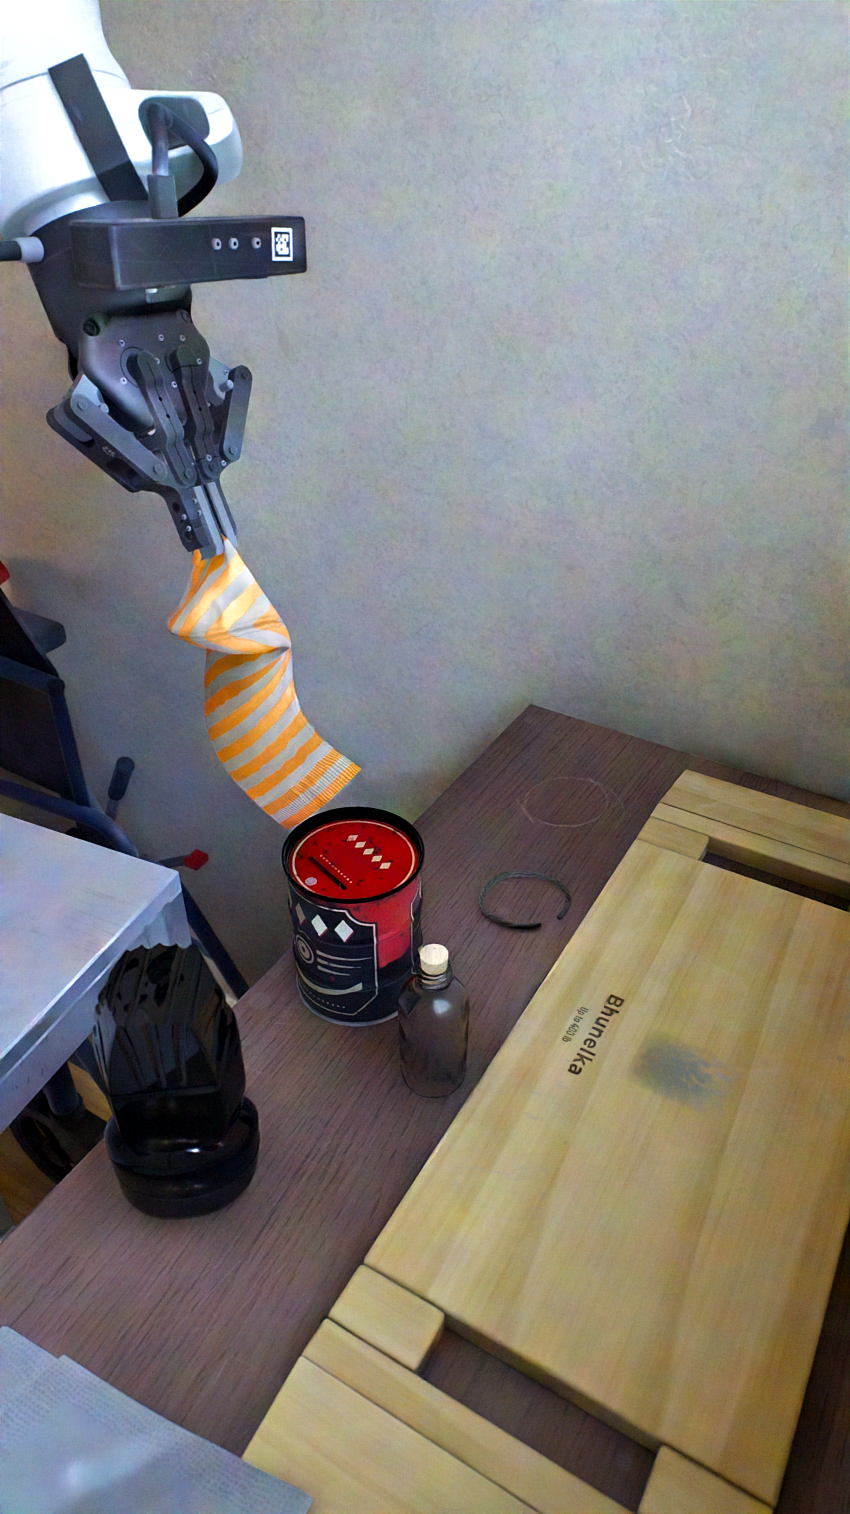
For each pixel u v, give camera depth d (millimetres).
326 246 843
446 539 927
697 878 711
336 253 841
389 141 771
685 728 894
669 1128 547
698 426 755
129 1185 506
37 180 476
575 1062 583
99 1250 509
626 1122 550
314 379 916
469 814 797
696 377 738
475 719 1019
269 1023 627
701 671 857
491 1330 461
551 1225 502
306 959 609
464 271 791
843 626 773
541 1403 452
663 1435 427
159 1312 484
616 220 714
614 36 658
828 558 753
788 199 652
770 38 615
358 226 819
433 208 779
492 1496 409
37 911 661
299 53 773
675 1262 487
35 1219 522
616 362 764
